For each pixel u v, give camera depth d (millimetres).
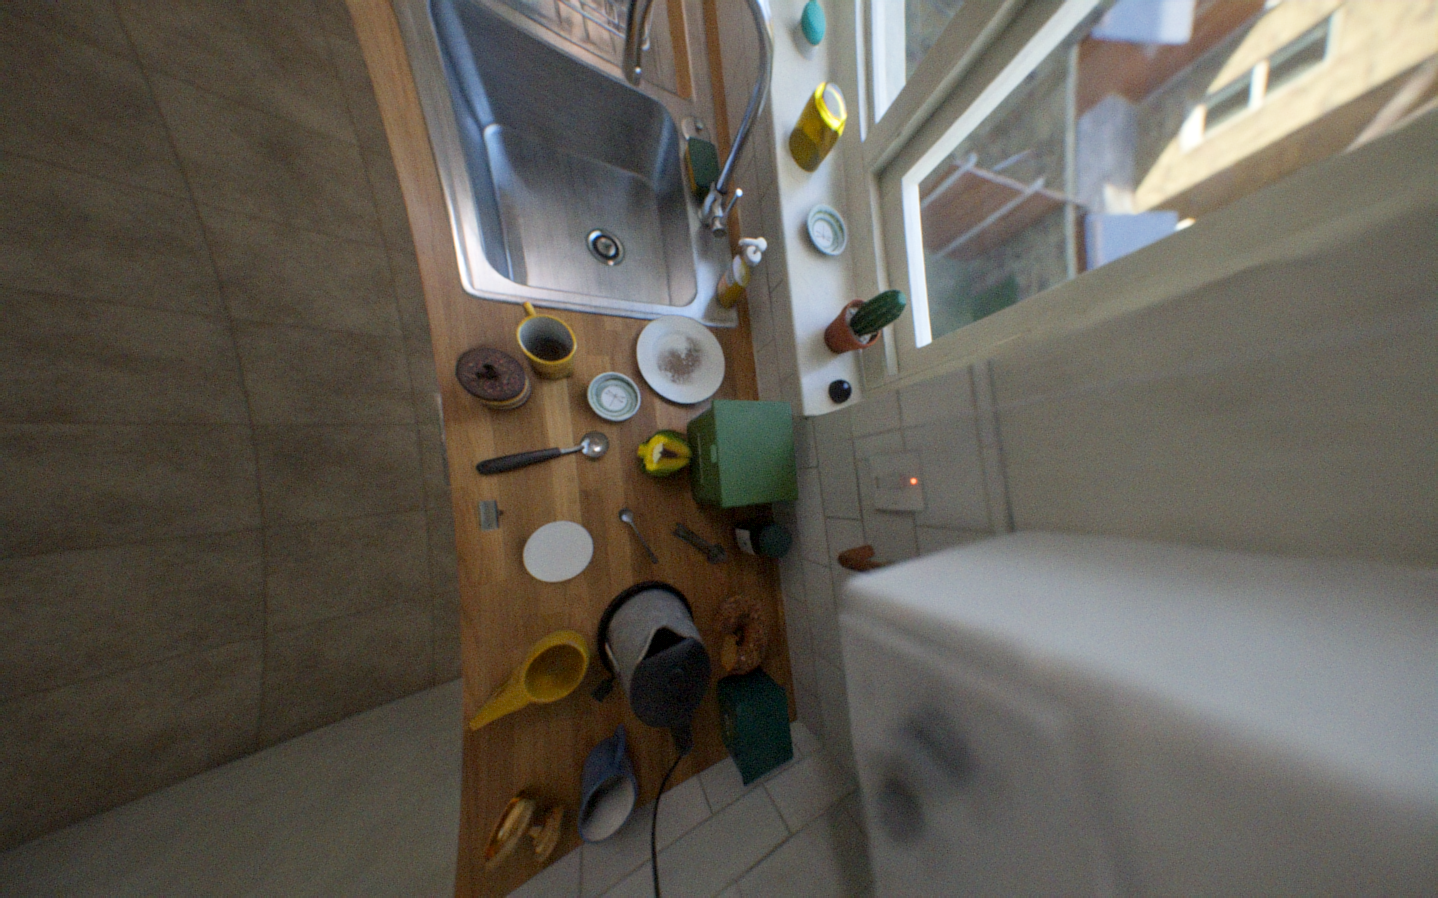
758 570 812
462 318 606
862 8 722
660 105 795
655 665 487
